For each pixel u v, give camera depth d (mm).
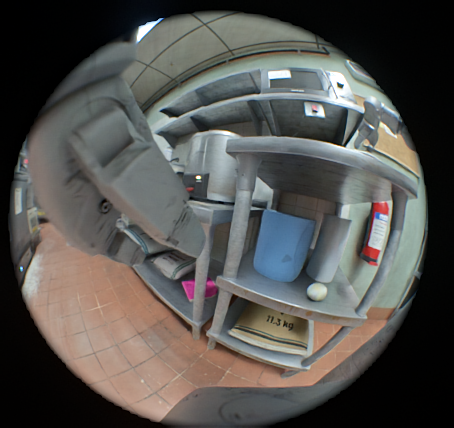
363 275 435
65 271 489
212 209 312
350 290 226
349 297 197
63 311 206
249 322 383
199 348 427
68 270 524
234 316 502
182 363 318
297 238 297
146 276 678
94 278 641
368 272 409
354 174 148
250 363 342
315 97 242
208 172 516
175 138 1280
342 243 271
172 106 1033
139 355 283
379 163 83
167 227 54
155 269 778
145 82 1131
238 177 289
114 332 340
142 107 1978
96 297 494
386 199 132
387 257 93
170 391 146
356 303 161
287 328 324
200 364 330
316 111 272
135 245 97
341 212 516
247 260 455
